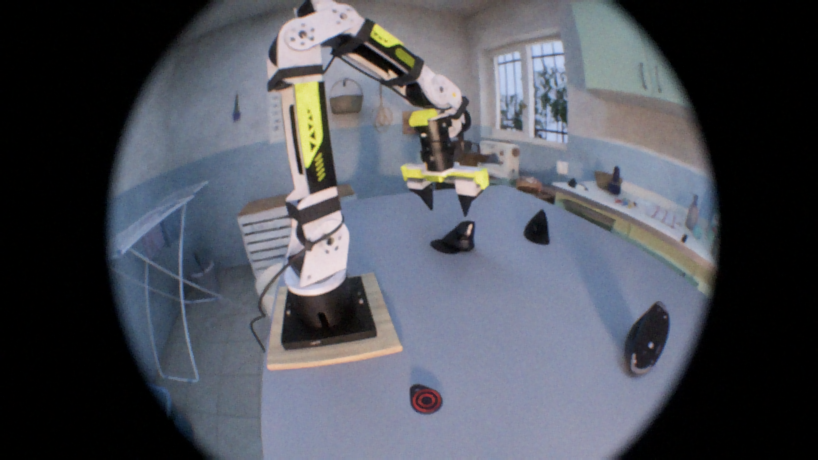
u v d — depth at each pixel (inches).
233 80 54.46
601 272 17.02
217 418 23.64
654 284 13.52
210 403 26.24
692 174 19.98
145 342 24.74
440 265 20.13
